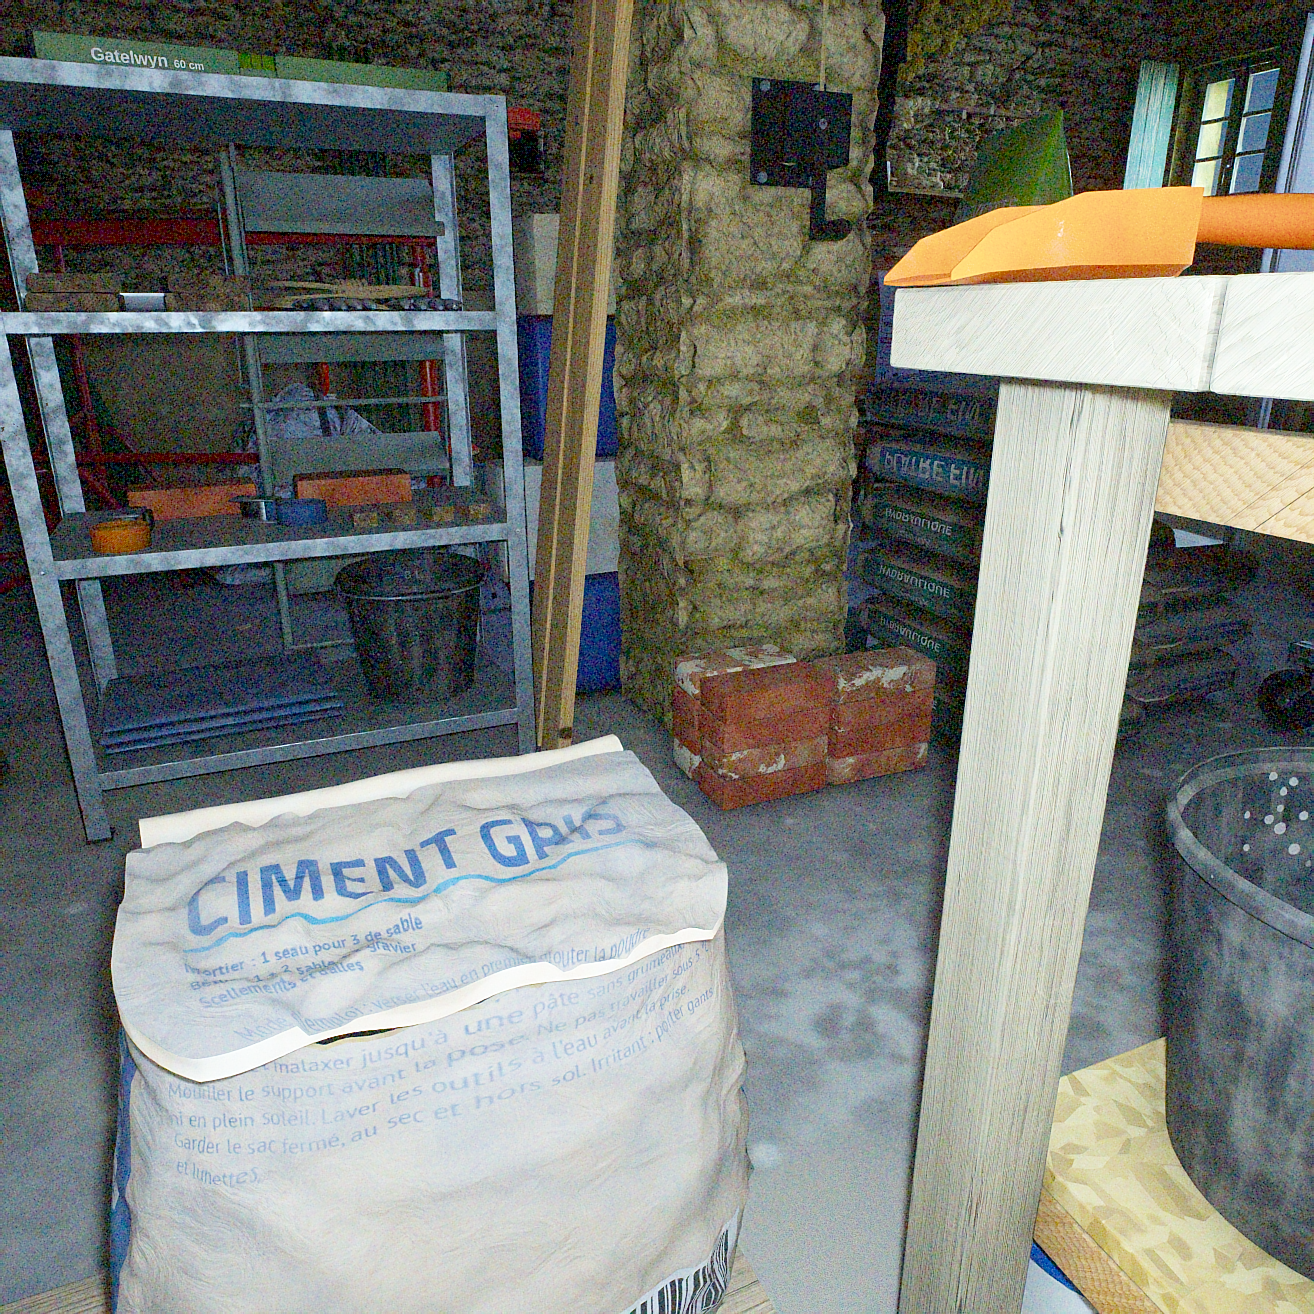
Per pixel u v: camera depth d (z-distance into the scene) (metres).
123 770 1.622
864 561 2.144
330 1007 0.481
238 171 1.901
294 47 4.414
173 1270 0.506
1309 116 2.880
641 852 0.610
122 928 0.532
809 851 1.605
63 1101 1.102
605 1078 0.541
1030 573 0.510
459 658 1.903
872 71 1.690
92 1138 1.052
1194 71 6.162
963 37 5.717
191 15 4.250
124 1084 0.517
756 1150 1.033
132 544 1.550
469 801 0.677
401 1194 0.505
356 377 4.796
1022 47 5.831
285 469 2.099
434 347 2.091
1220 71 6.032
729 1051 0.625
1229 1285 0.571
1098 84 6.176
